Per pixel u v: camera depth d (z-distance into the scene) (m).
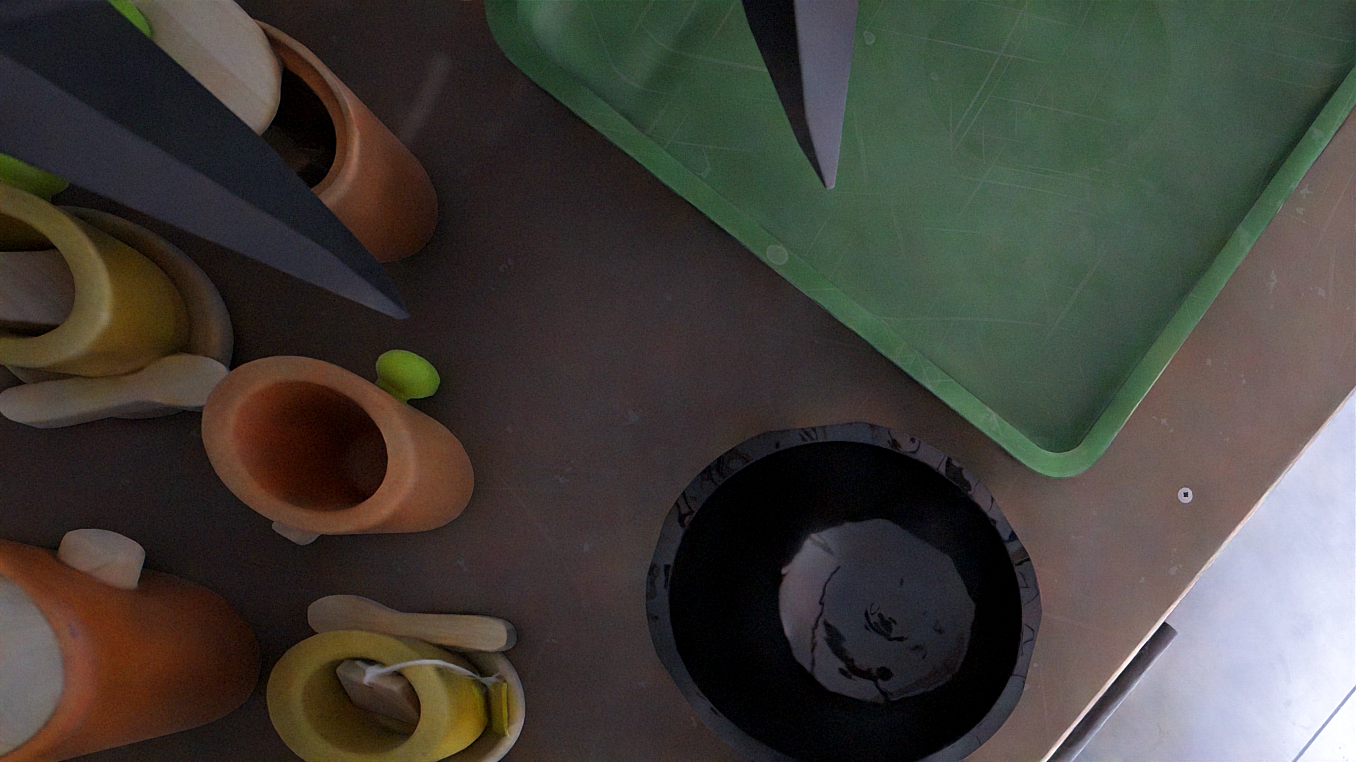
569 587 0.305
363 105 0.246
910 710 0.314
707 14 0.284
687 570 0.255
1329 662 1.320
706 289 0.300
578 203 0.287
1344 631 1.317
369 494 0.279
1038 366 0.325
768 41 0.115
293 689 0.262
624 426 0.301
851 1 0.105
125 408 0.257
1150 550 0.350
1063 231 0.320
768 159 0.294
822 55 0.110
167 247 0.256
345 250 0.106
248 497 0.248
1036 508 0.337
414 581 0.294
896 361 0.278
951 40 0.301
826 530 0.299
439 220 0.279
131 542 0.242
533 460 0.296
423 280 0.281
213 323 0.262
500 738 0.299
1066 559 0.343
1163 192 0.325
